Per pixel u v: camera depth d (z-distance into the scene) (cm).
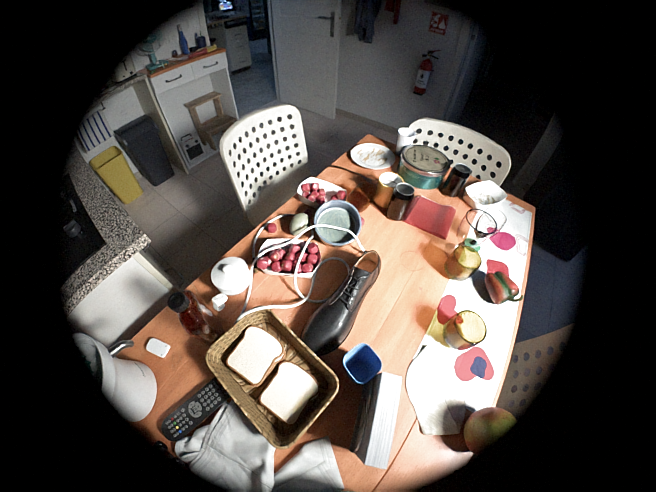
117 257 49.0
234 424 42.0
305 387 45.7
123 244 50.7
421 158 86.2
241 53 363.6
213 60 175.3
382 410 35.5
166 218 175.0
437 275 65.2
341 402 46.6
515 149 249.7
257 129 102.9
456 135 99.0
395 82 217.1
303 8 199.9
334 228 69.2
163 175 197.6
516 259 68.5
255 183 110.5
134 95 166.0
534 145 261.0
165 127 170.3
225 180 202.5
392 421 34.5
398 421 44.2
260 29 551.3
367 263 63.3
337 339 50.9
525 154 244.7
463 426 42.8
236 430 41.2
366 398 45.2
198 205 183.7
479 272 65.7
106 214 56.5
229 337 49.3
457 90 196.9
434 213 79.0
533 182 194.6
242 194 101.3
